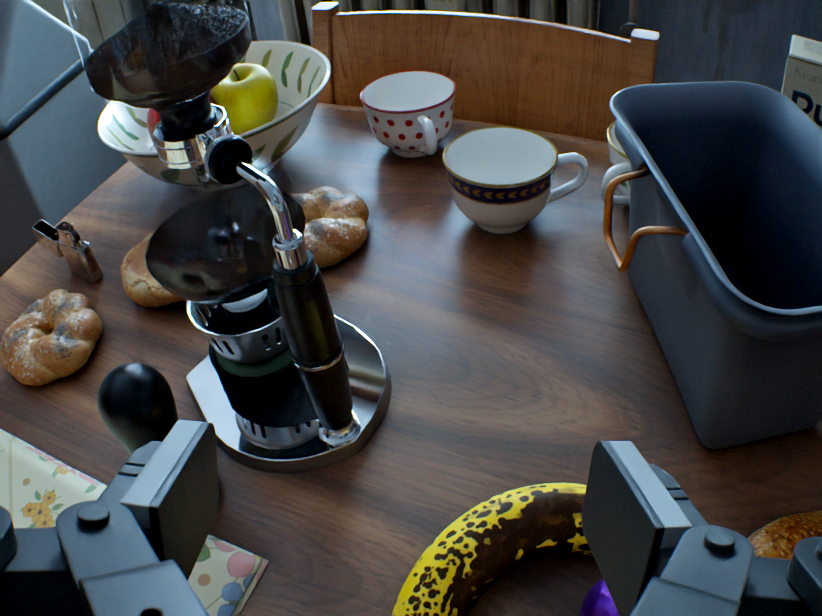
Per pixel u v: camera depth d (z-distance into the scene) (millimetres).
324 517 368
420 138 597
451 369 438
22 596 82
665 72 1651
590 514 133
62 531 85
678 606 70
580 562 331
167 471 108
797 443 362
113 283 541
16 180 1237
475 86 703
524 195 487
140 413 319
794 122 376
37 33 1210
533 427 398
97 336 480
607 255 504
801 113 374
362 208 542
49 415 439
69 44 1318
